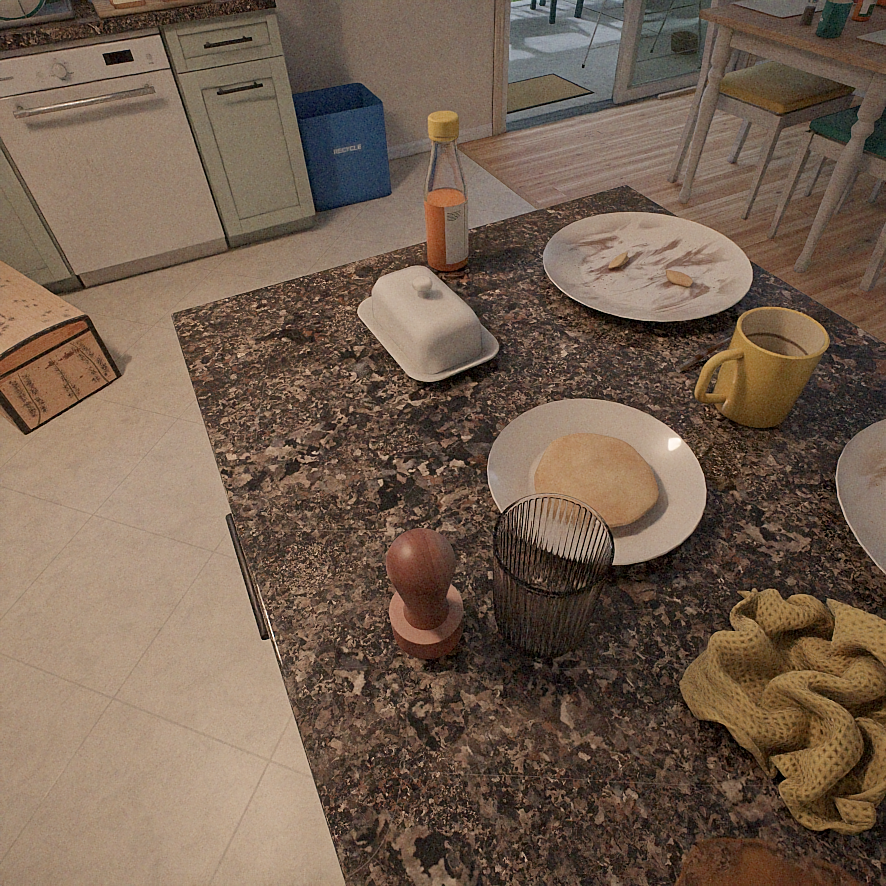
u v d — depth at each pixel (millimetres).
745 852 381
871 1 2091
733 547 532
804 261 2376
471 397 675
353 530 560
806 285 2355
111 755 1291
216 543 1648
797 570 514
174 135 2250
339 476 605
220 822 1199
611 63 4265
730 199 2849
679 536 518
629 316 731
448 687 459
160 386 2100
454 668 469
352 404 675
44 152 2111
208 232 2535
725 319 753
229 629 1476
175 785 1247
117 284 2558
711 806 400
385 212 2898
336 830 399
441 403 671
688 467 571
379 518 568
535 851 387
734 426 630
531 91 3930
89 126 2119
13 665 1436
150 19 1986
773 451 605
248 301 821
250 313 802
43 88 1994
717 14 2276
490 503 575
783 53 2176
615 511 533
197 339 768
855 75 1988
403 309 694
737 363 593
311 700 457
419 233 2749
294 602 513
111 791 1244
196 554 1627
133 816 1212
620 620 490
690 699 429
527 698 451
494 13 3044
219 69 2181
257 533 562
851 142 2060
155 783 1251
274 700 1356
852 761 383
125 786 1249
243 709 1345
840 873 373
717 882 372
